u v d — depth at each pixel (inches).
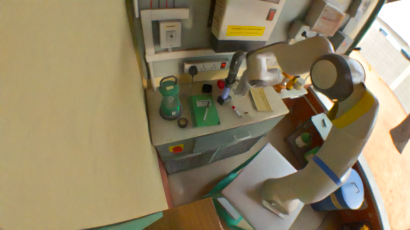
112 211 5.40
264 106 35.66
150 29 21.54
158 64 29.06
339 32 32.82
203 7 22.02
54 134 3.15
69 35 4.26
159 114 30.78
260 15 21.72
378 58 173.19
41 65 2.76
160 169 34.80
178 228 18.08
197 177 55.52
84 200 3.73
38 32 2.47
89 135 5.37
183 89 35.61
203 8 22.17
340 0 24.83
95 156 5.49
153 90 33.71
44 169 2.42
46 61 2.99
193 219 19.11
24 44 1.99
